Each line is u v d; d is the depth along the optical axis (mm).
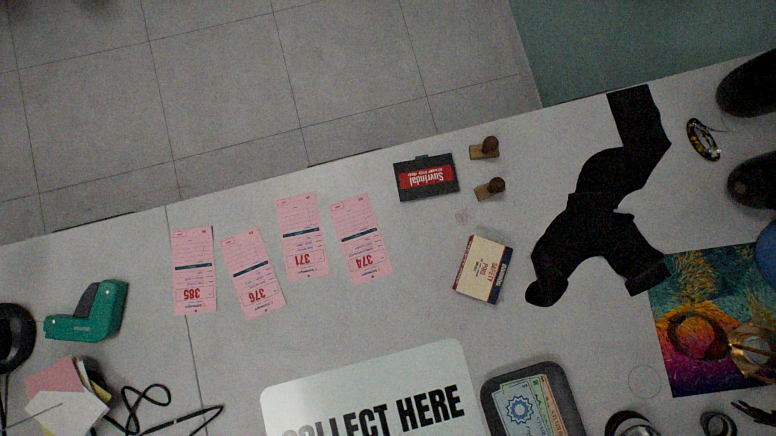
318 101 1585
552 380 562
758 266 583
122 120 1578
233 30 1625
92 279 589
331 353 574
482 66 1602
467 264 554
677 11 814
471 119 1573
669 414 562
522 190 604
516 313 580
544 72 1409
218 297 585
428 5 1637
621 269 584
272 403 565
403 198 588
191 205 602
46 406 531
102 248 594
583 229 589
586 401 564
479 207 600
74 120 1578
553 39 1294
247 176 1547
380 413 563
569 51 1222
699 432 559
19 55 1613
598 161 606
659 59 887
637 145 608
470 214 599
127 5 1640
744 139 613
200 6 1639
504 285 585
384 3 1639
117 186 1544
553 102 1402
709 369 568
